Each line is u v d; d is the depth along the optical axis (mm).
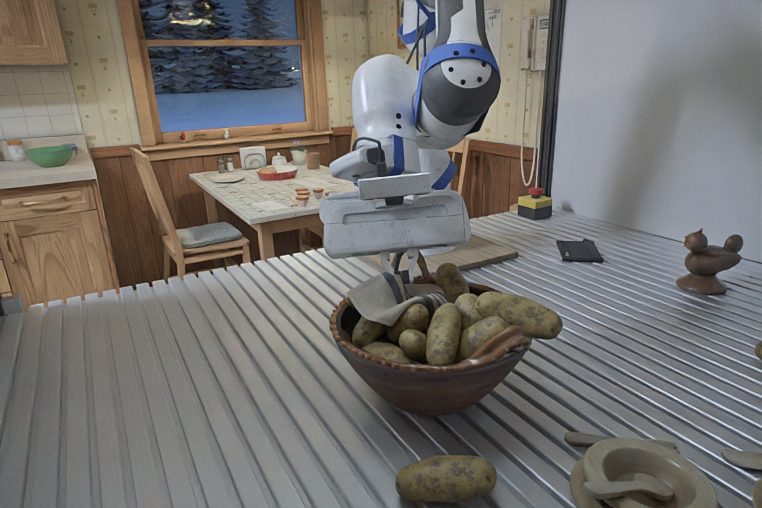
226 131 3284
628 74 1314
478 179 2871
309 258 1272
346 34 3506
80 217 2466
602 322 897
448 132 727
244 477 581
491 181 2783
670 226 1291
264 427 679
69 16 2754
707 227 1215
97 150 2968
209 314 973
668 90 1235
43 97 2787
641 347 816
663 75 1238
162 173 3178
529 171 2536
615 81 1348
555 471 575
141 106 3012
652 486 518
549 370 762
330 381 752
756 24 1059
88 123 2922
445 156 1157
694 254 988
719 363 768
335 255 716
